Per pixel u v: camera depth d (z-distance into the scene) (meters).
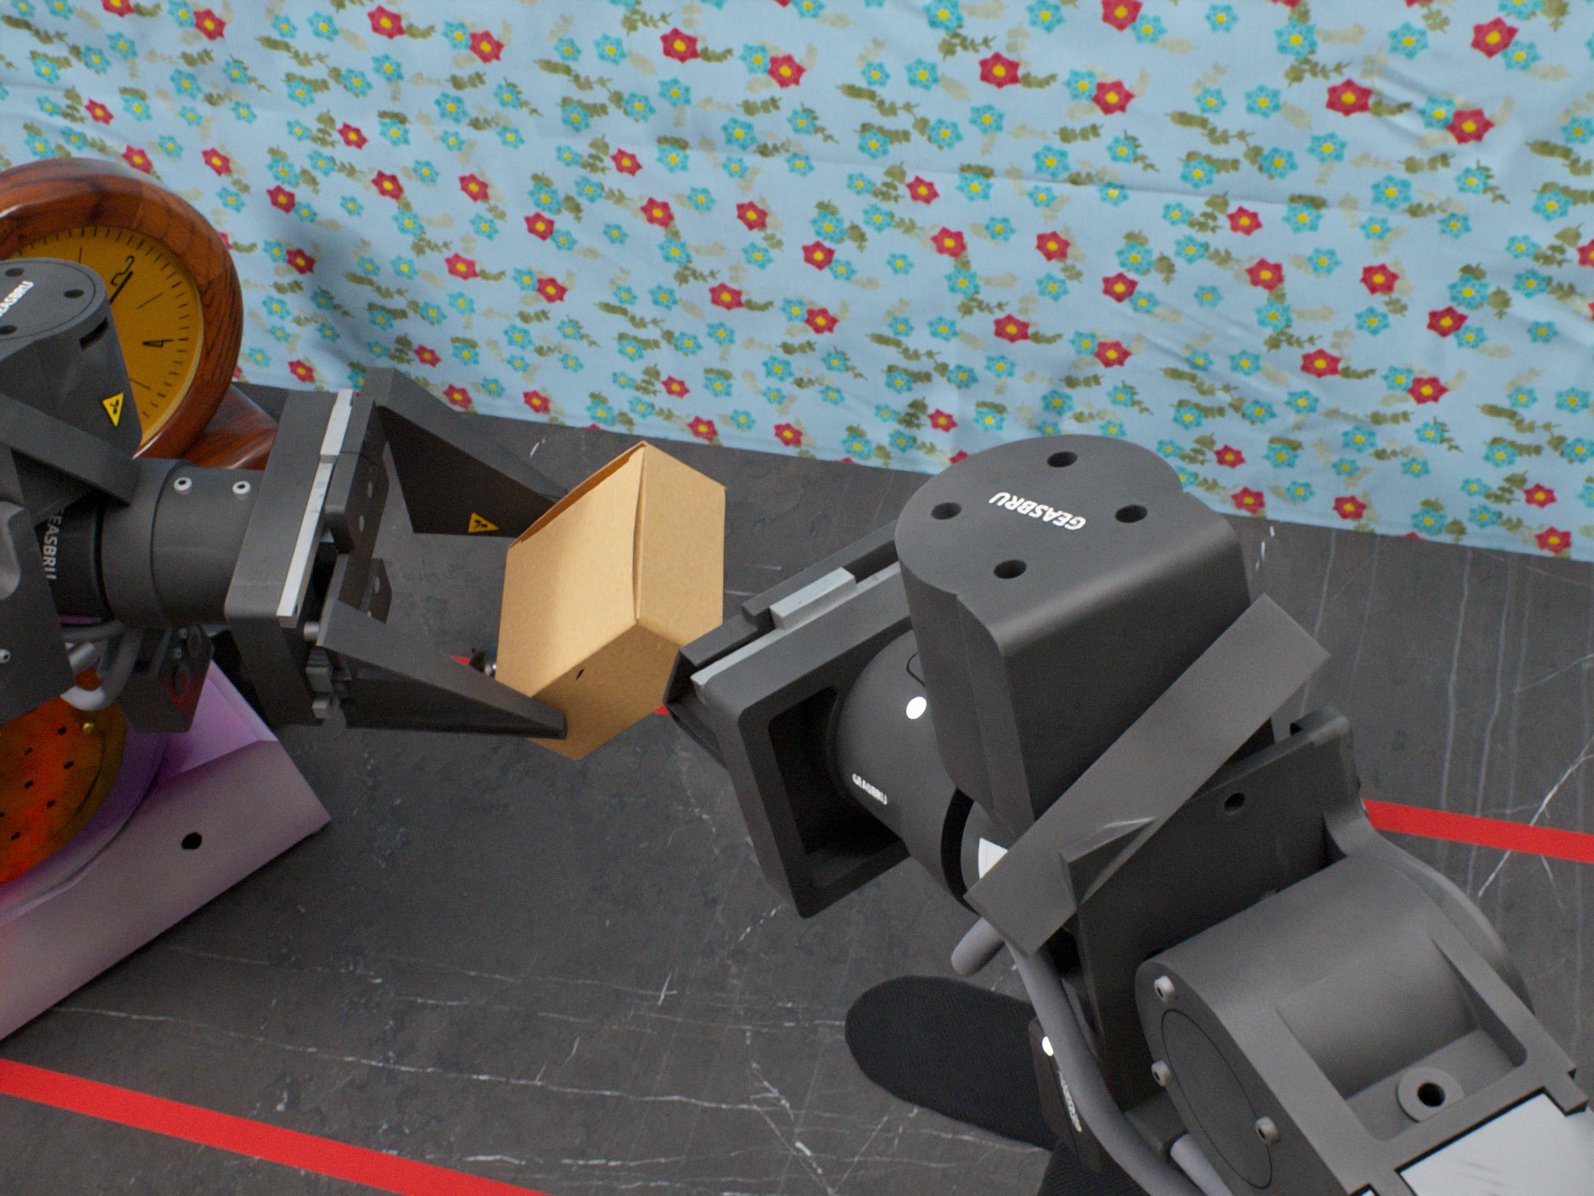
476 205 1.082
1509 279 0.929
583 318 1.125
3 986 0.933
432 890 0.989
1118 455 0.427
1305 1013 0.376
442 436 0.733
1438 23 0.843
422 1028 0.939
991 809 0.432
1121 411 1.061
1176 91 0.904
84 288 0.674
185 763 0.935
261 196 1.124
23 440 0.646
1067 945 0.454
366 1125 0.909
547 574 0.739
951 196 0.985
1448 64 0.856
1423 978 0.380
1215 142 0.919
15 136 1.145
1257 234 0.951
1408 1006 0.378
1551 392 0.971
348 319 1.182
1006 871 0.408
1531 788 0.960
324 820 1.012
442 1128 0.904
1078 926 0.408
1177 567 0.395
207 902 0.999
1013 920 0.409
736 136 0.995
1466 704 0.996
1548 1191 0.348
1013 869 0.407
